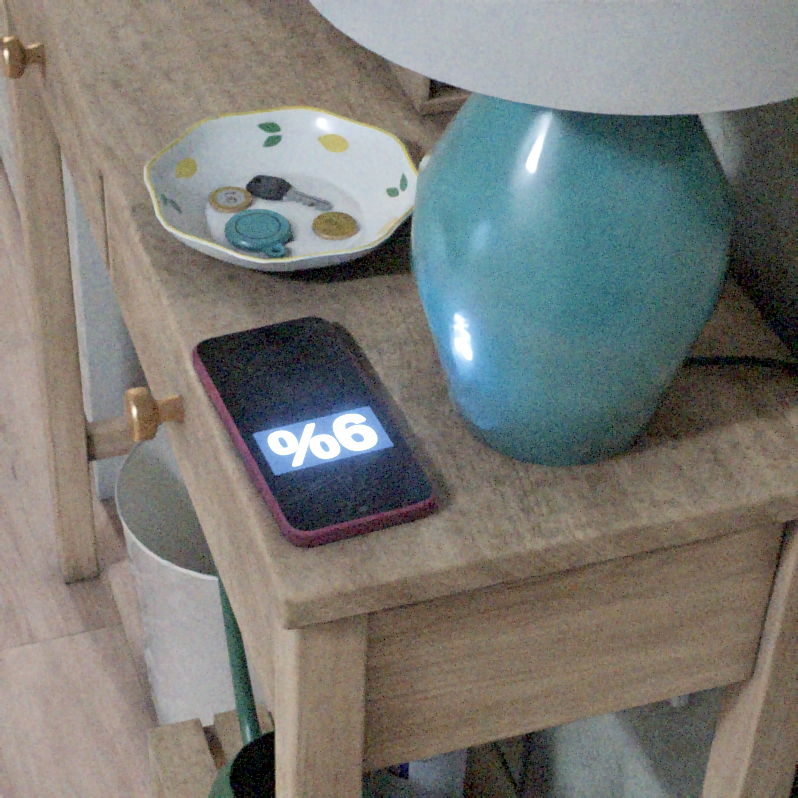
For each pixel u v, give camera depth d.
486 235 0.829
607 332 0.837
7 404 2.173
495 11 0.693
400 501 0.880
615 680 0.986
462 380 0.897
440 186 0.850
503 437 0.908
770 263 1.032
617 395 0.874
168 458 1.763
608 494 0.902
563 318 0.832
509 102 0.829
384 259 1.041
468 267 0.839
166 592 1.641
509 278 0.828
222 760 1.587
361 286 1.021
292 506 0.875
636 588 0.945
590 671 0.974
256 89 1.173
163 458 1.757
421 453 0.920
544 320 0.834
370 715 0.939
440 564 0.864
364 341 0.985
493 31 0.696
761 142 1.017
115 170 1.099
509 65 0.700
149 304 1.111
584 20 0.685
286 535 0.868
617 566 0.930
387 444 0.909
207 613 1.634
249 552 0.950
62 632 1.908
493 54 0.700
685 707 1.257
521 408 0.884
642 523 0.890
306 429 0.916
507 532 0.880
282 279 1.024
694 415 0.949
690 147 0.833
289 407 0.928
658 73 0.693
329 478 0.890
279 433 0.913
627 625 0.961
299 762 0.928
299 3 1.258
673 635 0.978
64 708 1.833
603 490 0.904
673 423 0.944
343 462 0.899
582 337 0.837
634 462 0.920
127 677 1.866
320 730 0.918
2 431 2.137
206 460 1.021
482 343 0.857
